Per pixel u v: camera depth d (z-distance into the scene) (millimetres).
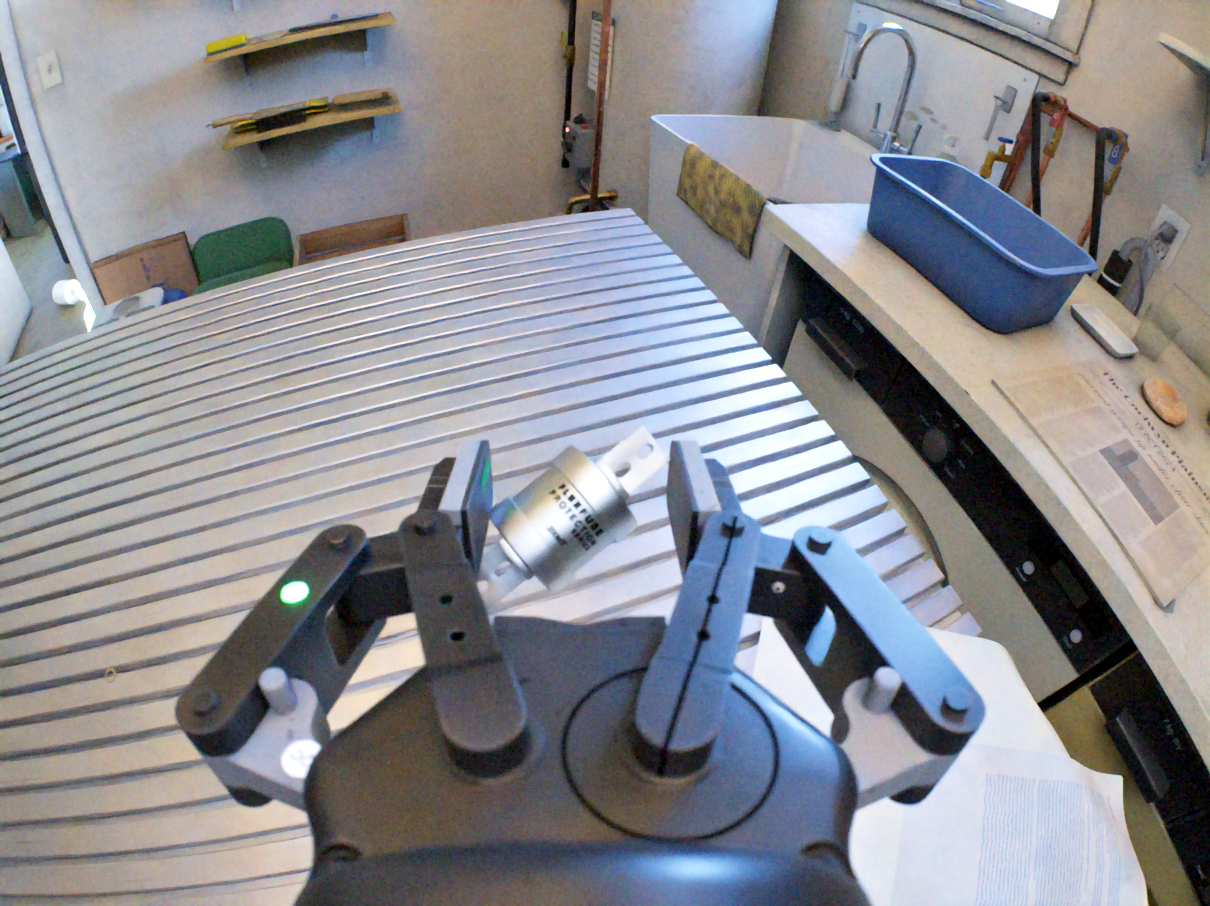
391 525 523
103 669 389
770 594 126
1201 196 625
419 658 443
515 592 489
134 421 591
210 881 298
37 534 463
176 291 1620
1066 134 857
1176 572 417
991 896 316
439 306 754
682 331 740
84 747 348
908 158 768
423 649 88
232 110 1411
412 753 77
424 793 72
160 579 457
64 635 399
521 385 655
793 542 123
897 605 104
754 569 124
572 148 1730
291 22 1296
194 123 1379
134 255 1547
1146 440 551
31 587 422
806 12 1402
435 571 105
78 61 1033
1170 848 372
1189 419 604
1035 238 715
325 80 1479
